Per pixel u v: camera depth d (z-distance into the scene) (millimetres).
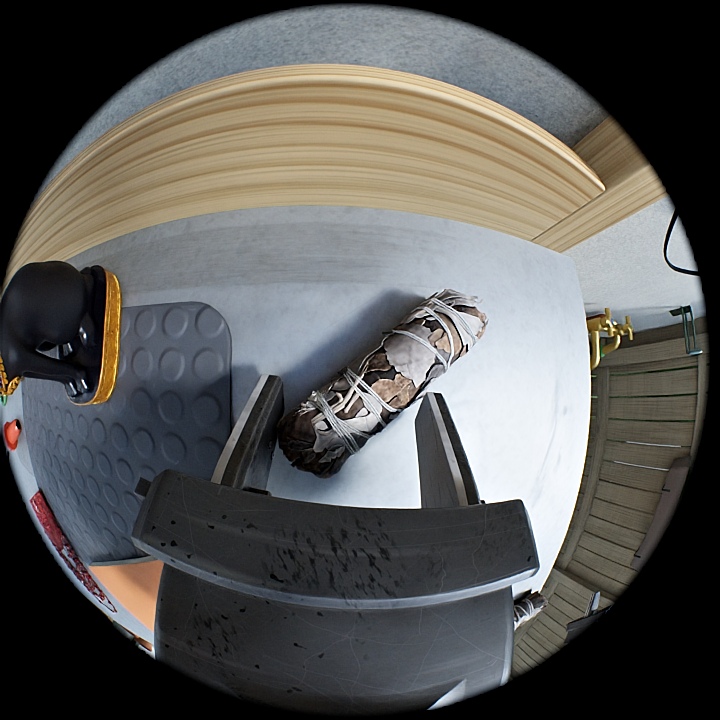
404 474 132
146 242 123
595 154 61
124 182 74
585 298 396
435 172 105
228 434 120
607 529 588
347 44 50
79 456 100
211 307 123
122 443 109
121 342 114
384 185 120
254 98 55
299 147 89
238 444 75
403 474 132
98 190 66
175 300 124
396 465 132
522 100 66
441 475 82
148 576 89
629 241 155
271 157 94
